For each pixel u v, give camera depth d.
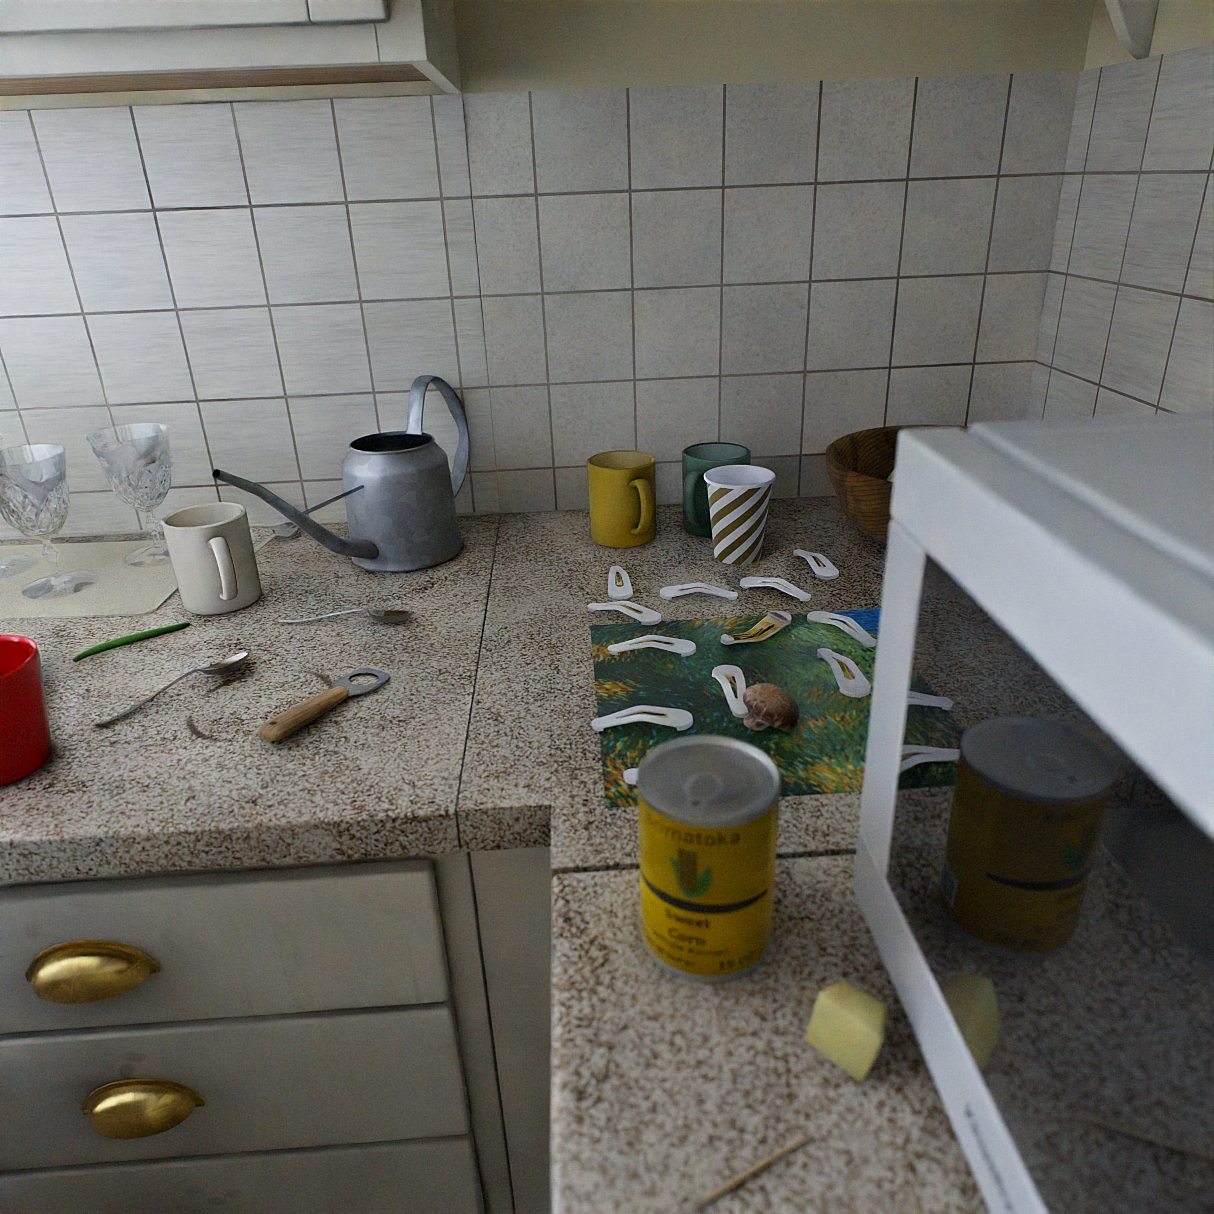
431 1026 0.737
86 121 0.987
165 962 0.693
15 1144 0.768
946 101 1.026
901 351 1.142
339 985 0.713
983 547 0.336
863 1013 0.439
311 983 0.711
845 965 0.499
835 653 0.806
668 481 1.196
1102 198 0.993
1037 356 1.147
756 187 1.053
